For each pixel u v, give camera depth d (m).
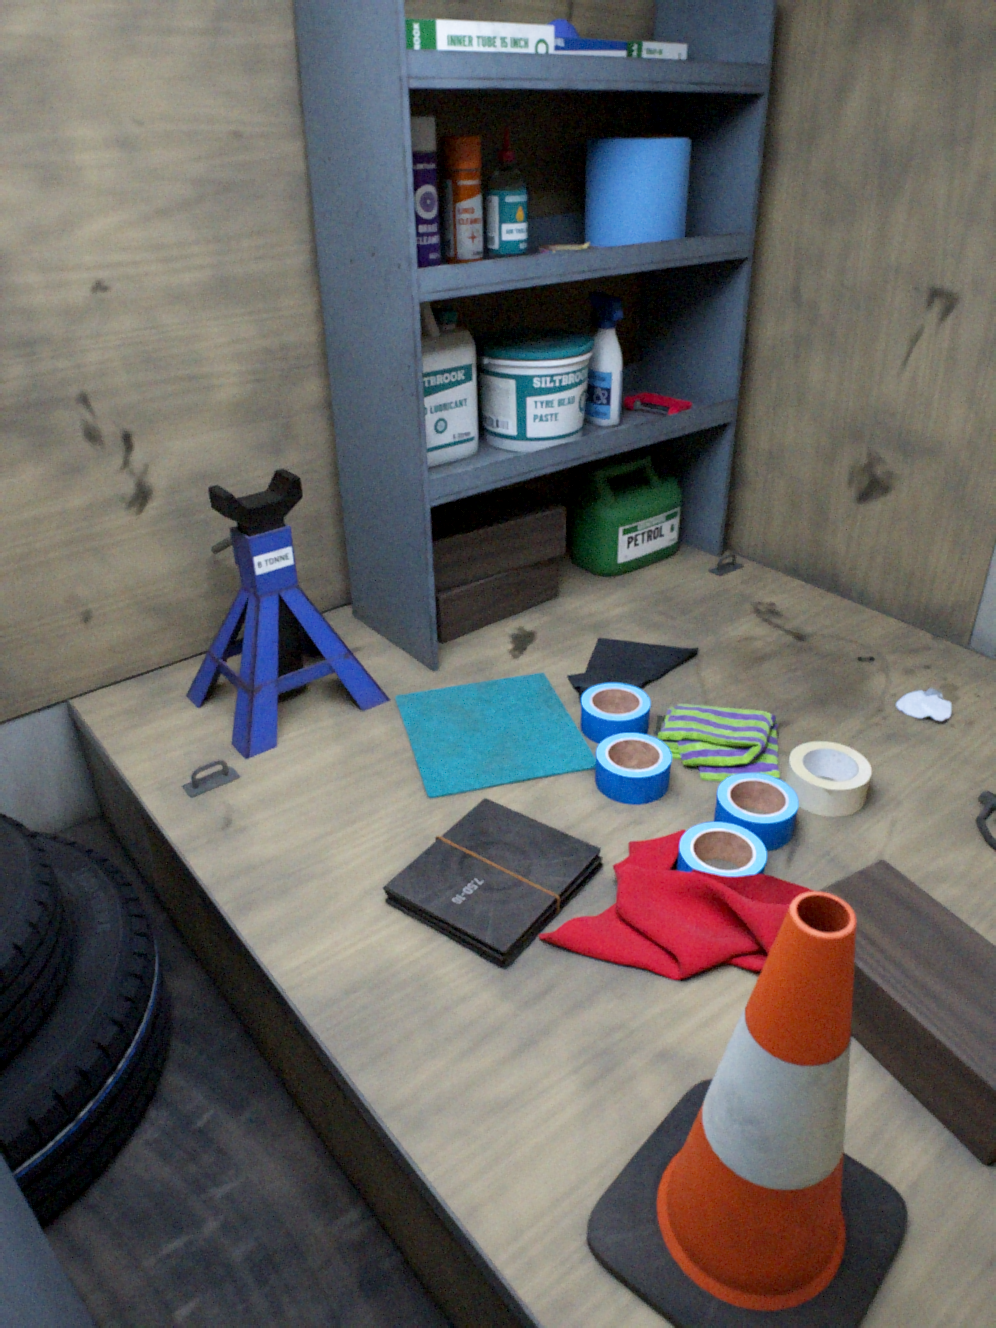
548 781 1.416
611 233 1.685
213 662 1.567
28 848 1.202
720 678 1.662
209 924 1.293
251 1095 1.252
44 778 1.664
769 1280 0.753
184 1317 1.007
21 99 1.209
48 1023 1.118
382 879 1.240
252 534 1.433
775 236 1.818
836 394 1.831
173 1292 1.030
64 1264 1.055
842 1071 0.678
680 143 1.619
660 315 2.002
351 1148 1.084
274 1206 1.119
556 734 1.512
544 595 1.912
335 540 1.850
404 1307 1.019
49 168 1.269
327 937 1.153
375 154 1.323
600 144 1.628
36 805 1.674
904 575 1.845
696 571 2.042
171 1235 1.087
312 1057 1.080
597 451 1.733
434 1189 0.875
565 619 1.858
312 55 1.363
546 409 1.697
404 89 1.233
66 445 1.459
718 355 1.918
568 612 1.884
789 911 0.642
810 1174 0.707
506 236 1.616
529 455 1.633
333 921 1.176
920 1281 0.793
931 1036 0.906
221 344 1.544
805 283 1.802
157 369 1.496
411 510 1.569
